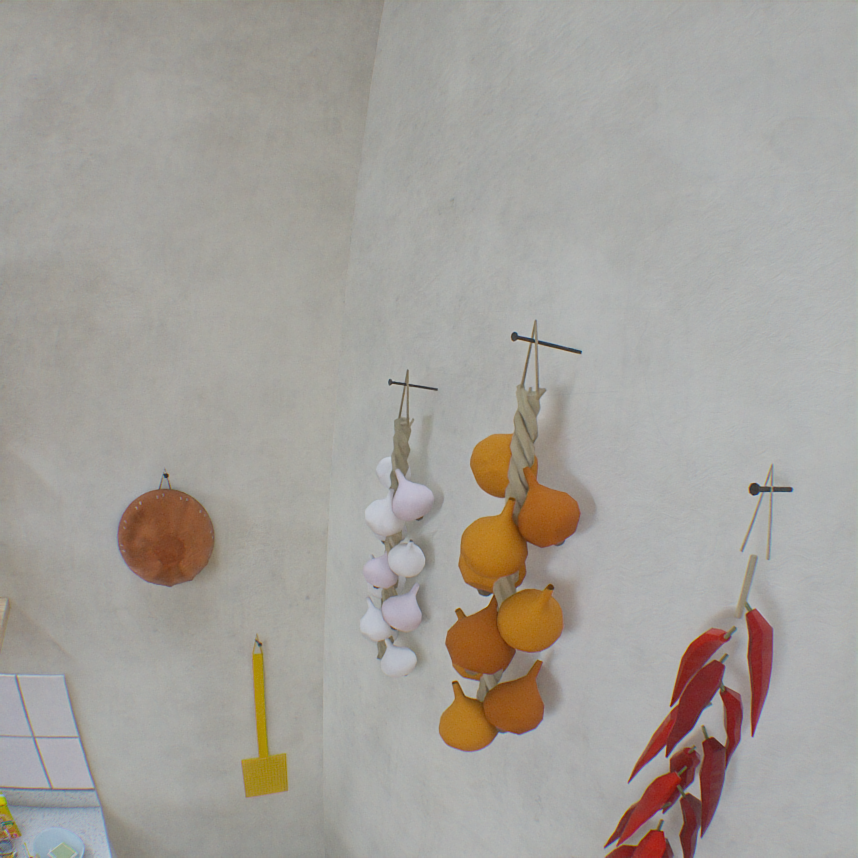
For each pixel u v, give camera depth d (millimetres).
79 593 804
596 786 474
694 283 422
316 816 1110
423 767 749
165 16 727
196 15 755
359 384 935
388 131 881
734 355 392
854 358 306
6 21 569
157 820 898
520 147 603
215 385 898
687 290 428
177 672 911
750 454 379
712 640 344
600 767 474
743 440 385
